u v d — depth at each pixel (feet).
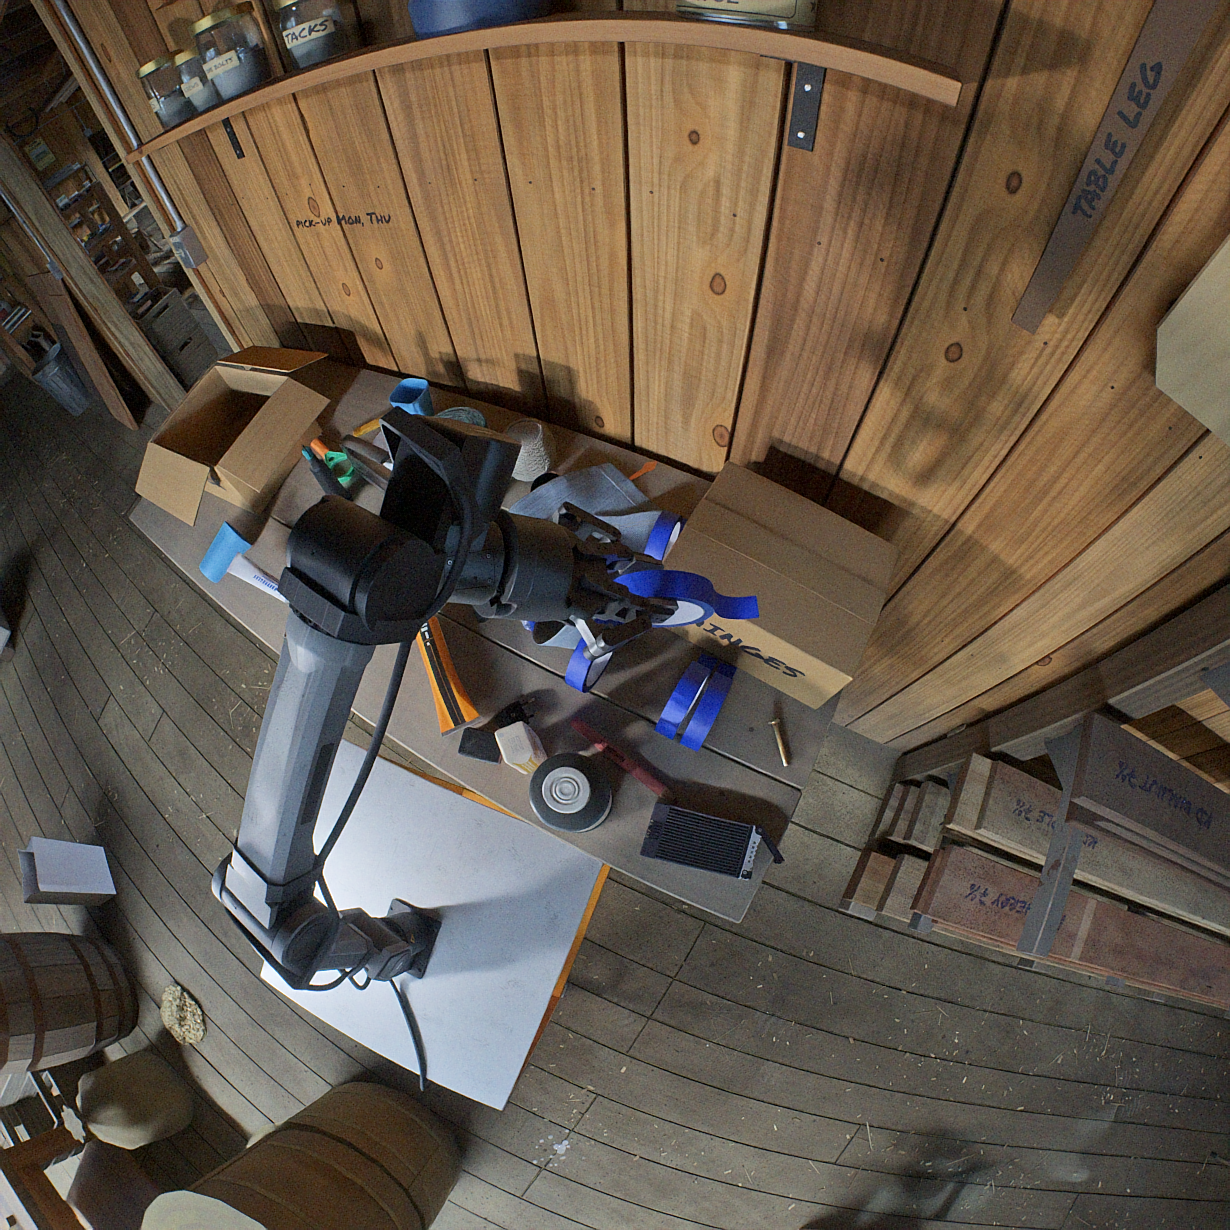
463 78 1.282
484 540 1.113
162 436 2.681
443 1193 2.564
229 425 3.237
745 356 2.078
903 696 3.824
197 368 7.974
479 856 2.239
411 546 0.861
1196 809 1.539
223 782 4.864
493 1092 1.728
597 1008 3.937
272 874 0.886
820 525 2.143
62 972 2.726
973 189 0.970
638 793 2.183
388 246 2.297
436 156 1.678
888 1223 2.429
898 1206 2.520
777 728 2.230
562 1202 2.919
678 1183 3.000
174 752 5.001
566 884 2.179
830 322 1.705
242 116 1.581
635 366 2.427
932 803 3.732
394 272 2.474
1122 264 0.829
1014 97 0.661
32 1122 2.038
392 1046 1.817
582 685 2.159
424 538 0.989
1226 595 1.201
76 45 1.028
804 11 0.606
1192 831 1.496
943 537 2.321
